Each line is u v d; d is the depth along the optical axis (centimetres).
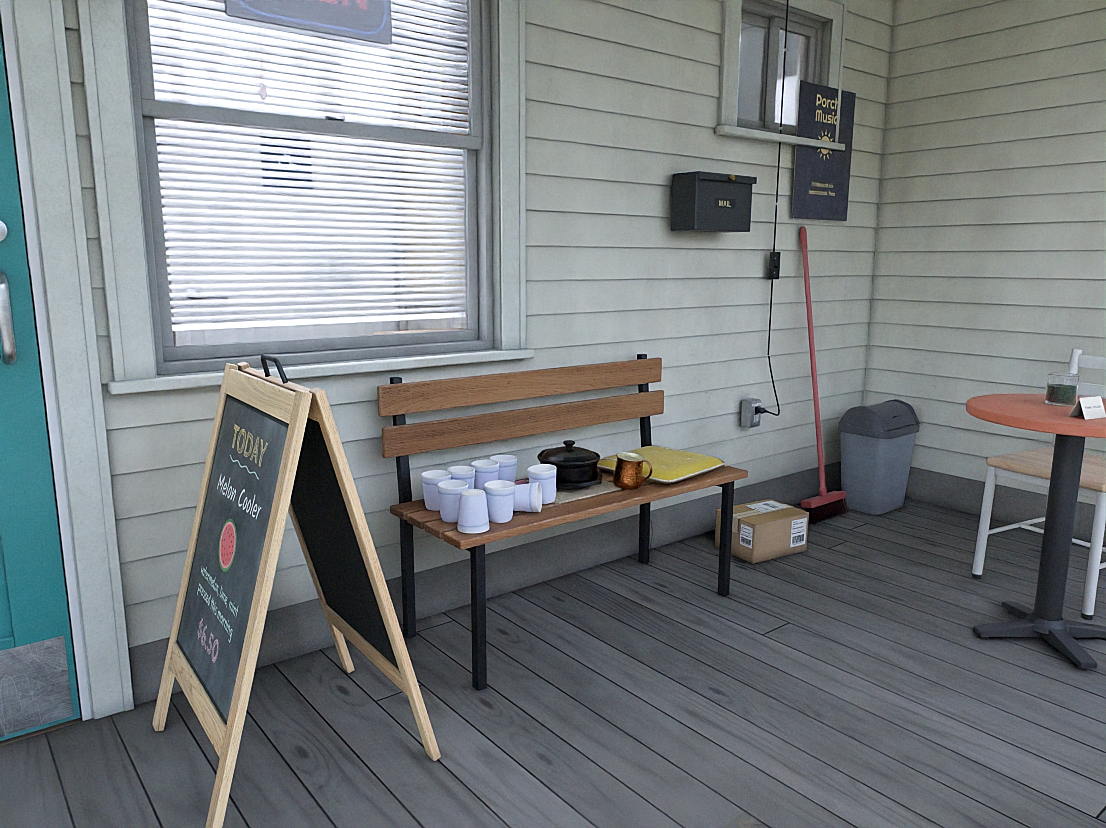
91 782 178.9
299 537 213.0
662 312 309.8
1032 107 333.0
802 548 322.0
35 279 182.4
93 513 195.9
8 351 175.6
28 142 177.7
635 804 172.3
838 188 364.6
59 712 199.2
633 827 165.3
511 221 258.3
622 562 310.2
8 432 183.9
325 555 200.0
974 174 354.5
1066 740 195.9
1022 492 353.1
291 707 209.1
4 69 173.5
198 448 210.3
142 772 182.4
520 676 225.1
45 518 191.1
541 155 263.6
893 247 386.5
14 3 171.7
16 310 181.4
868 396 406.1
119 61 185.1
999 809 171.1
